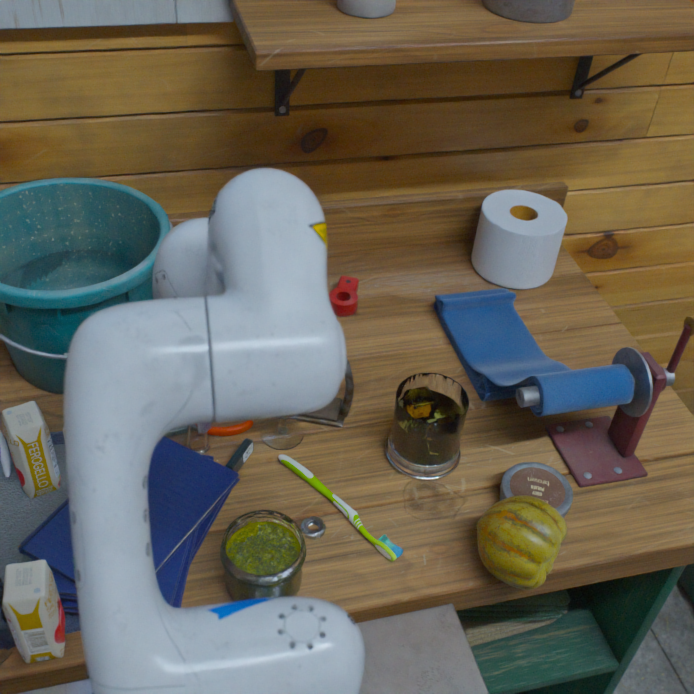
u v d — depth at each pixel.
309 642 0.528
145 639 0.509
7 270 1.080
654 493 0.996
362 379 1.110
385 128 1.210
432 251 1.337
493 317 1.198
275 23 0.940
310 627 0.534
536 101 1.243
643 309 1.605
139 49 1.058
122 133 1.118
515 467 0.975
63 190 1.082
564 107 1.261
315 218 0.545
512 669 1.266
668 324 1.652
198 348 0.501
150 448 0.524
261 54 0.884
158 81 1.084
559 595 1.279
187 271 0.650
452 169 1.286
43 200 1.080
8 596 0.726
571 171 1.344
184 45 1.062
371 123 1.199
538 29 0.976
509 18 0.992
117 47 1.043
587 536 0.943
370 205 1.263
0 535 0.896
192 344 0.501
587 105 1.269
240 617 0.538
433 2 1.020
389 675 0.816
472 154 1.277
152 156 1.150
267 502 0.951
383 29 0.947
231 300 0.523
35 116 1.075
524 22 0.989
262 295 0.516
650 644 1.859
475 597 0.901
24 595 0.727
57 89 1.059
